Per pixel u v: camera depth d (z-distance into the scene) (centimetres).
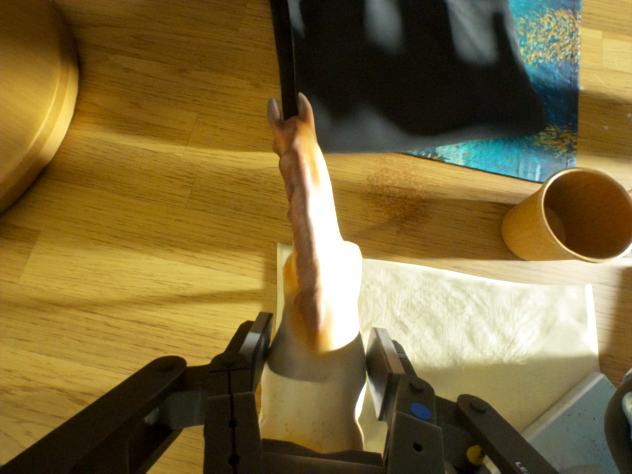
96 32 29.9
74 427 6.4
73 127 27.5
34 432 21.7
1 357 22.9
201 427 21.9
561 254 20.5
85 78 28.7
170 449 21.6
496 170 26.7
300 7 29.4
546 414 21.8
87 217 25.5
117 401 7.3
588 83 29.1
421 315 23.8
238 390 8.2
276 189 26.2
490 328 23.6
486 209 26.0
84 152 26.9
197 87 28.6
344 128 25.2
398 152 27.2
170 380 8.2
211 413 6.7
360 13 28.4
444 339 23.4
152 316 23.7
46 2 27.6
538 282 24.6
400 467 6.1
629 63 29.7
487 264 24.9
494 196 26.3
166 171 26.5
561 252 20.2
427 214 25.8
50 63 25.7
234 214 25.7
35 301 23.9
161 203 25.9
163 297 24.0
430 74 28.2
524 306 24.0
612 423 10.2
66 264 24.6
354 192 26.3
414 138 26.2
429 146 26.6
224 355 9.5
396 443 6.6
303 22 29.0
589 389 21.6
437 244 25.2
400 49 28.7
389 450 6.9
